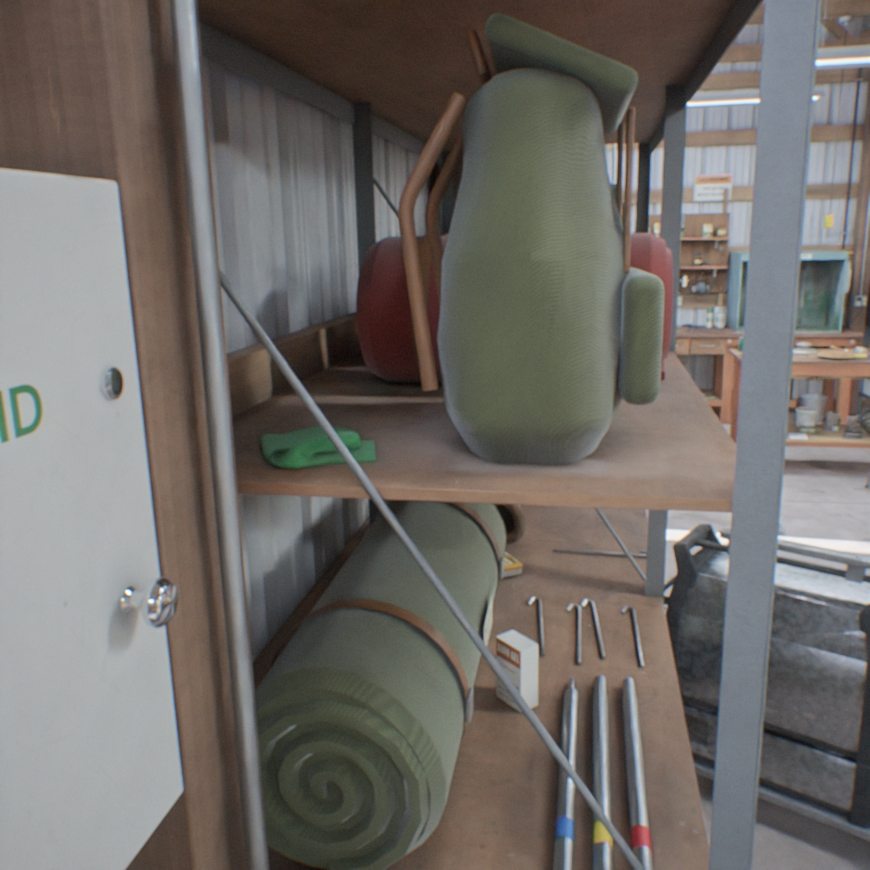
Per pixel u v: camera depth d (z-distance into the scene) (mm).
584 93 742
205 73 1036
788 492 5820
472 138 796
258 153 1205
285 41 1040
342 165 1606
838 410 7708
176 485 631
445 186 947
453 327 784
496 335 757
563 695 1297
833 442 6062
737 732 720
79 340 491
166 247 608
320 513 1529
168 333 613
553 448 765
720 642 2525
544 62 740
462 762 1137
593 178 764
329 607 1045
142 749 572
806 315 7959
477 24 977
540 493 706
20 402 441
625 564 1805
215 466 656
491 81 778
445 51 1115
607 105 794
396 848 889
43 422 460
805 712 2401
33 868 460
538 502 708
